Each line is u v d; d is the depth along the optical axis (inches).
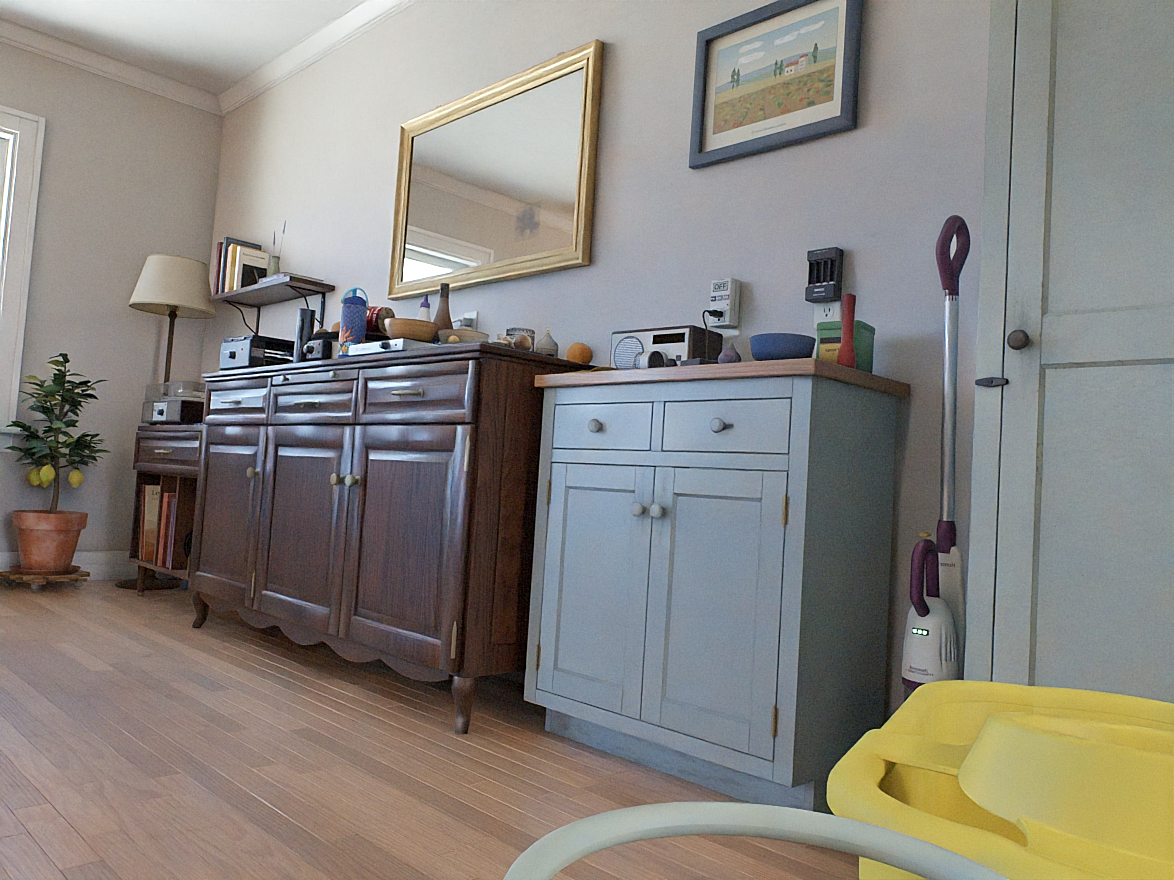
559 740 80.58
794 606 62.71
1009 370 53.30
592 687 75.76
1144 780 16.63
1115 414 49.37
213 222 179.93
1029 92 53.85
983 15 71.54
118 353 167.51
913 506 72.20
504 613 83.18
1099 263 50.59
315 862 52.54
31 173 156.75
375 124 137.96
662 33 96.42
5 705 80.56
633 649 72.87
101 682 90.83
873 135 77.54
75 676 92.59
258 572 108.42
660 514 70.99
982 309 54.79
